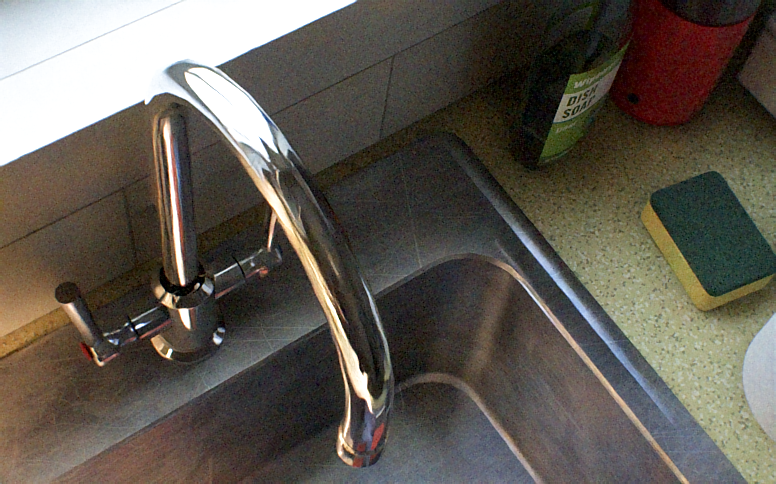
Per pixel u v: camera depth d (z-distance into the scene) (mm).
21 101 639
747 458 854
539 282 905
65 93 644
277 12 687
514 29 946
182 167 658
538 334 918
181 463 892
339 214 916
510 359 974
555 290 903
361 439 575
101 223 802
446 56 913
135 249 856
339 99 865
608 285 913
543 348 921
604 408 884
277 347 856
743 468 850
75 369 831
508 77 1003
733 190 970
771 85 964
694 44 901
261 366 852
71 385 825
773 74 956
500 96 992
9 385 820
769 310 917
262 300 873
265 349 854
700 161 981
